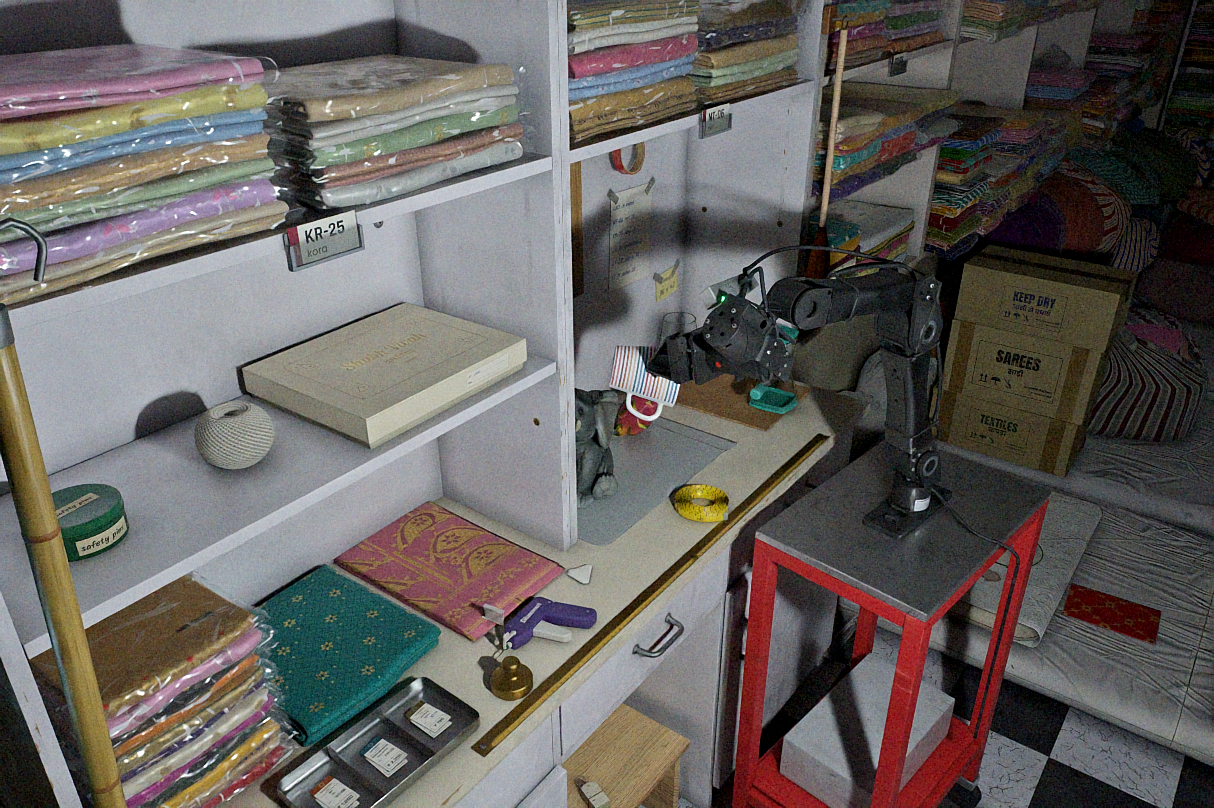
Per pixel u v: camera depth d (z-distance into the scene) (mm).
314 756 1184
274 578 1474
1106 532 2818
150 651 1055
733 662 1865
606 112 1378
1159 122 5082
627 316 2088
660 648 1523
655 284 2146
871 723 1852
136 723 1003
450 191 1146
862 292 1291
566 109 1277
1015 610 1789
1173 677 2288
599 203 1887
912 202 2667
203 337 1256
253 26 1192
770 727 2261
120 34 1067
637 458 1866
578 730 1444
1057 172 4071
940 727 1895
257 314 1314
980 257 3076
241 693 1108
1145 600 2540
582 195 1834
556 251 1346
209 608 1121
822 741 1812
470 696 1299
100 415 1172
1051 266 2995
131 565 981
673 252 2171
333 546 1557
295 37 1243
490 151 1202
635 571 1545
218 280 1251
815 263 1999
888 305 1332
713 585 1718
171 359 1228
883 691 1928
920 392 1465
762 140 1979
